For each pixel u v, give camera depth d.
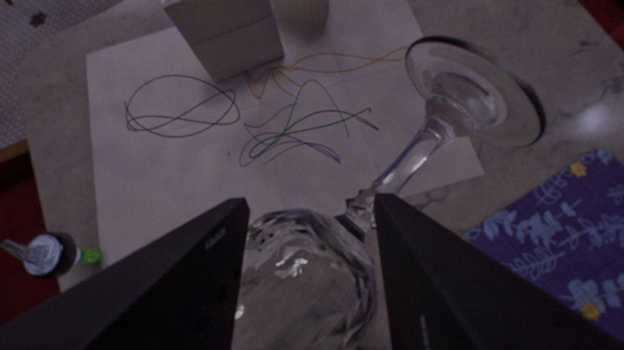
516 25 0.376
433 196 0.334
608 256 0.300
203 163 0.370
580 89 0.347
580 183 0.320
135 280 0.061
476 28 0.380
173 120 0.389
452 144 0.346
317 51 0.393
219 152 0.372
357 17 0.400
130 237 0.356
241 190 0.357
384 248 0.106
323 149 0.359
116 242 0.356
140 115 0.396
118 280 0.061
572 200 0.317
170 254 0.073
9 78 1.390
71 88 0.419
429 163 0.343
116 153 0.385
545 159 0.332
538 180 0.327
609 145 0.329
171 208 0.360
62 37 0.443
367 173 0.347
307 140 0.364
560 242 0.308
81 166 0.387
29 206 0.697
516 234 0.314
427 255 0.066
